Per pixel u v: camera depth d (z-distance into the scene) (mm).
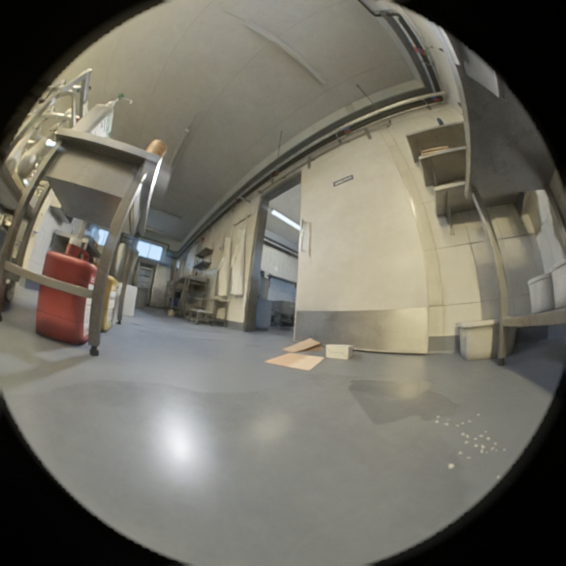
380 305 1111
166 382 362
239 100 1825
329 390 455
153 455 113
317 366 748
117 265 3247
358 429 235
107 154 363
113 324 826
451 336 725
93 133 282
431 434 149
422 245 988
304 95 1709
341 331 1287
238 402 347
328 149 1875
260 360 803
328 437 222
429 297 900
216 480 108
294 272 6284
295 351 1105
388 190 1189
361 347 1137
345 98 1628
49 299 245
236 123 2291
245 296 2464
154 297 6116
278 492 101
